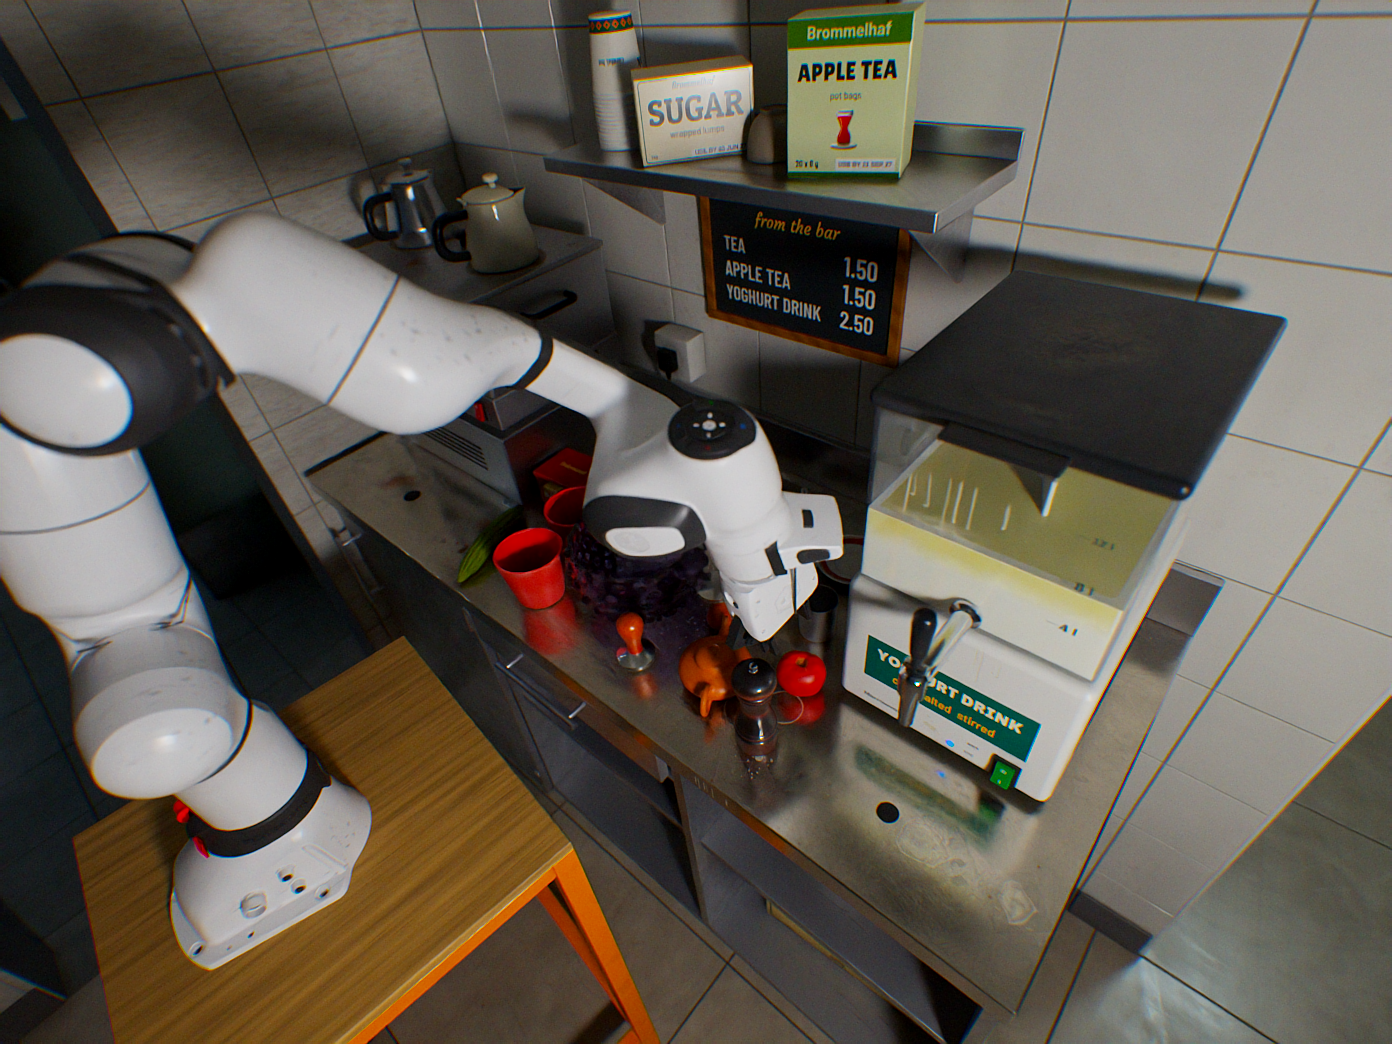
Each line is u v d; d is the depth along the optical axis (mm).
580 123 1230
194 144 1184
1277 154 663
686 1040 1428
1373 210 641
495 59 1283
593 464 642
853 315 1058
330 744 963
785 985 1371
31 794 2027
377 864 830
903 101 743
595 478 623
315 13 1238
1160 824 1224
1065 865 765
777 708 950
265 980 747
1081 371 631
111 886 842
